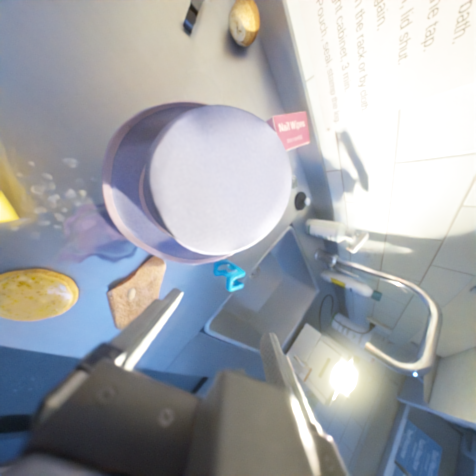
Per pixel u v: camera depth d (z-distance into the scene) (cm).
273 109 28.5
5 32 10.0
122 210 17.7
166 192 10.9
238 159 14.1
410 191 25.5
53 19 11.2
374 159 26.0
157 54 16.1
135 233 19.1
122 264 19.1
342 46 18.4
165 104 15.4
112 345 5.6
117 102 15.2
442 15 12.4
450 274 30.5
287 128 24.1
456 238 25.2
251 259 34.2
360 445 97.6
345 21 16.6
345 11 16.0
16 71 10.8
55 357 75.2
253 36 19.7
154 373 115.8
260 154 15.5
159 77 16.8
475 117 15.3
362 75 19.2
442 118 17.1
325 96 24.0
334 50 19.2
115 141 15.0
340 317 88.3
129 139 16.1
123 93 15.3
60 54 12.0
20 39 10.5
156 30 15.5
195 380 146.3
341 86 21.6
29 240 13.5
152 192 10.4
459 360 43.2
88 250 16.6
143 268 19.4
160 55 16.3
